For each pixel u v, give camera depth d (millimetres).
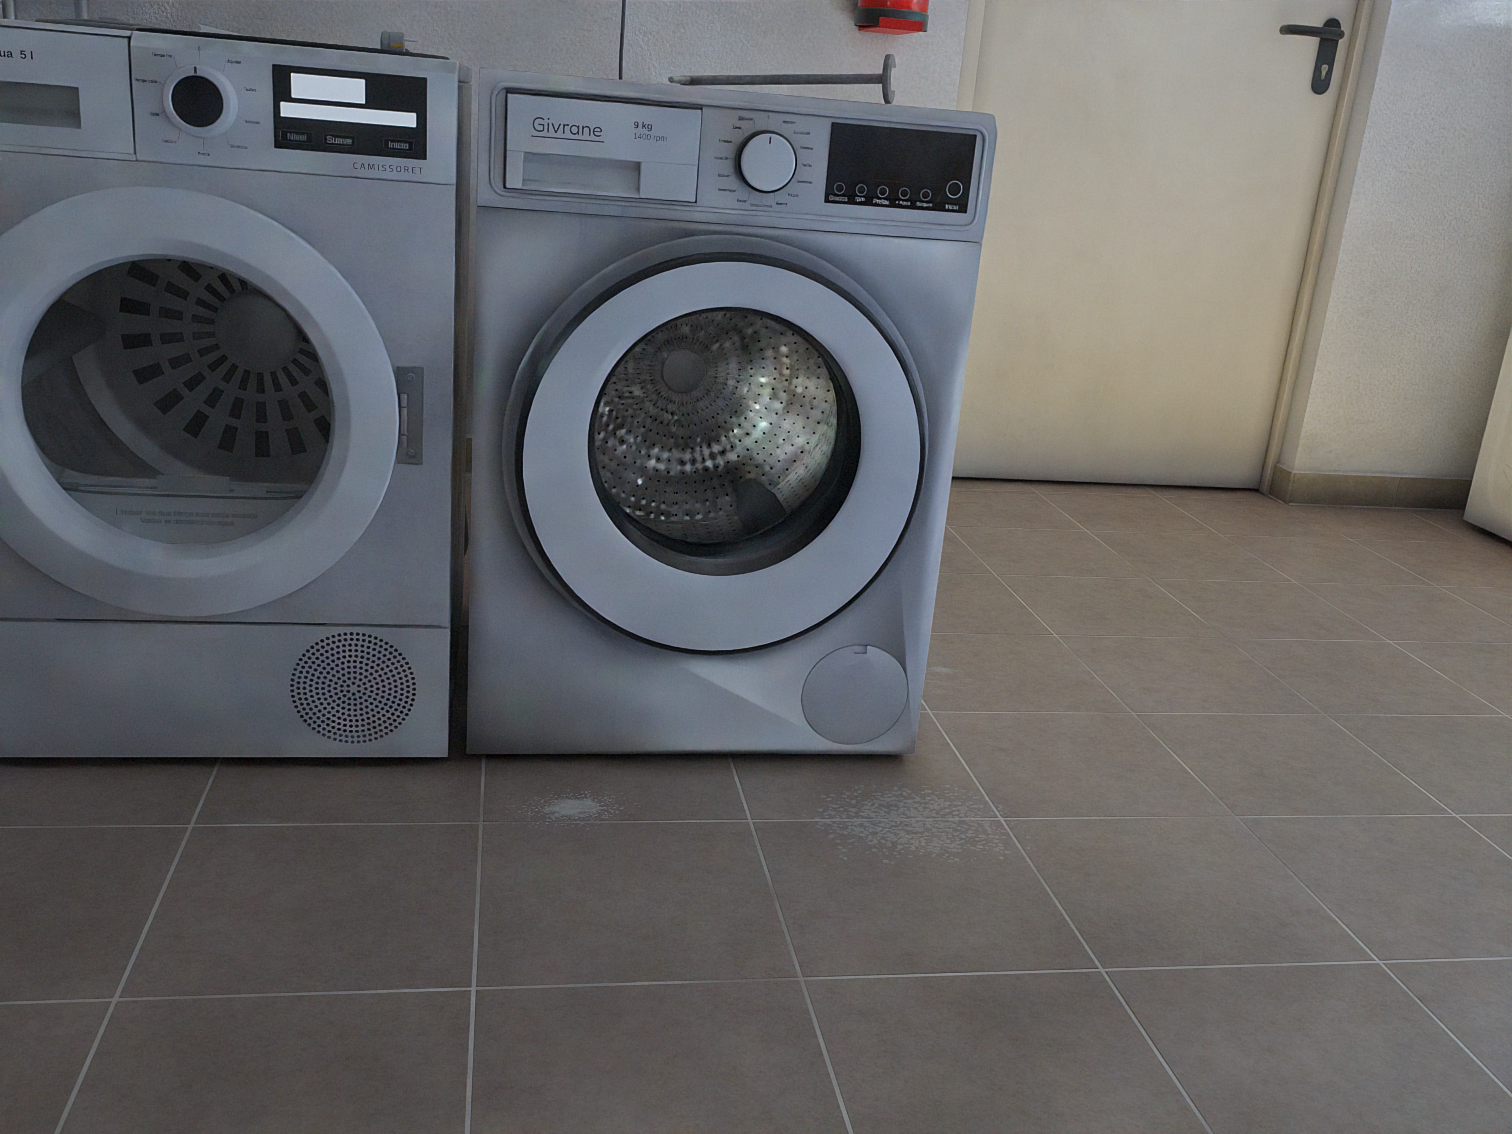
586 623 1743
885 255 1652
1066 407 3417
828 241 1635
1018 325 3328
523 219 1570
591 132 1540
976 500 3256
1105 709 2126
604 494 1667
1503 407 3274
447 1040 1264
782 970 1410
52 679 1642
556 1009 1319
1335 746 2066
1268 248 3371
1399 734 2130
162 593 1589
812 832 1686
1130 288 3345
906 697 1854
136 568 1573
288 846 1556
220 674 1675
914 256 1658
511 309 1600
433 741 1749
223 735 1700
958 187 1632
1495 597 2861
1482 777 2005
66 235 1451
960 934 1500
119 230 1457
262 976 1330
